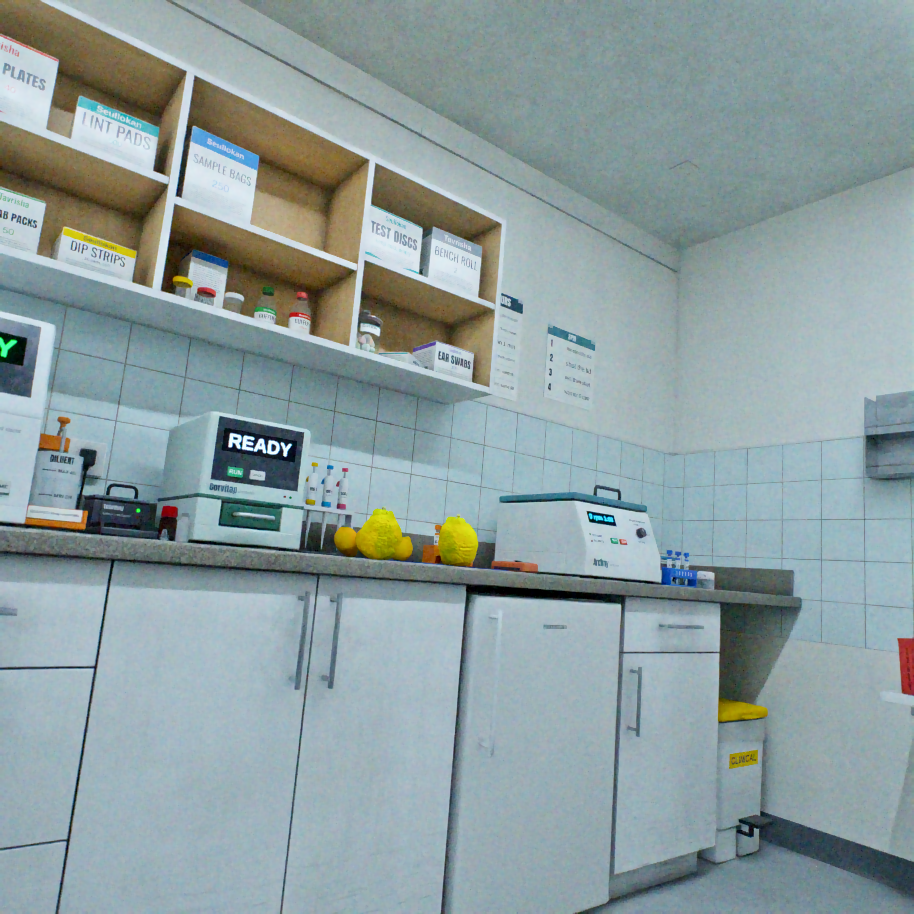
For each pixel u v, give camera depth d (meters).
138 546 1.229
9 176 1.673
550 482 2.720
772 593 2.711
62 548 1.158
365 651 1.517
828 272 2.779
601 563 2.107
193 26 1.985
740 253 3.112
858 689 2.451
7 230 1.531
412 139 2.435
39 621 1.151
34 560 1.154
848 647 2.498
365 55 2.256
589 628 1.935
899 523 2.432
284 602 1.412
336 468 2.156
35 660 1.144
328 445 2.145
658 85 2.282
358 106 2.308
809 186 2.769
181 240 1.869
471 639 1.695
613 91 2.327
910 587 2.374
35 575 1.153
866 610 2.470
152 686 1.249
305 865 1.398
